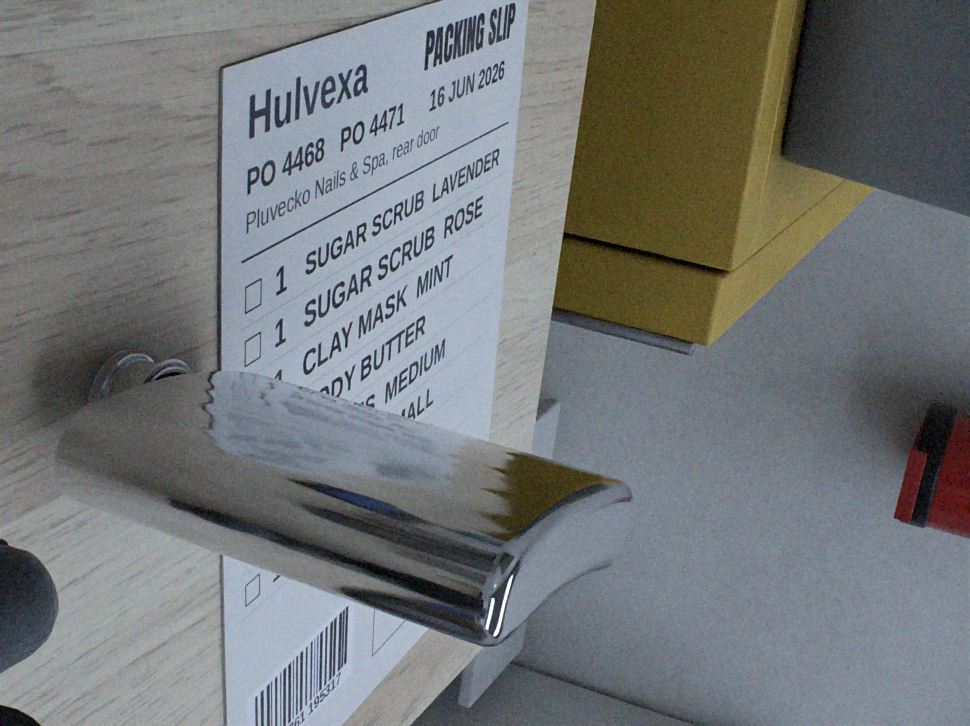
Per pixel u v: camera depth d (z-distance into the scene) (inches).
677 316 28.16
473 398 22.51
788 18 26.59
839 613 73.35
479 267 21.34
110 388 13.10
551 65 22.11
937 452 62.49
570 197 28.41
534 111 21.94
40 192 11.72
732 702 77.44
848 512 71.65
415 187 18.54
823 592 73.41
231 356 15.29
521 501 11.31
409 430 12.91
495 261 21.89
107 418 11.73
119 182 12.72
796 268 69.35
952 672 71.57
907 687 72.85
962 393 67.53
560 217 24.35
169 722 16.04
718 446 73.66
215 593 16.35
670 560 76.63
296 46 14.87
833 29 27.59
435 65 18.14
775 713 76.51
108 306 13.05
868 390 69.49
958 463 62.20
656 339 28.47
